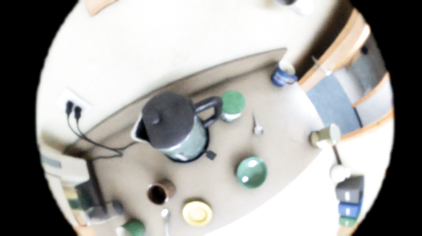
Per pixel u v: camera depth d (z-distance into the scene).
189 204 0.339
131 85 0.299
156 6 0.154
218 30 0.282
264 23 0.311
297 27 0.374
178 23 0.215
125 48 0.197
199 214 0.336
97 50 0.151
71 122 0.222
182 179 0.379
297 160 0.414
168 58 0.294
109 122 0.337
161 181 0.325
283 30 0.372
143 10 0.147
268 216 1.058
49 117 0.116
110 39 0.155
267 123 0.460
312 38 0.502
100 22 0.108
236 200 0.362
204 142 0.364
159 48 0.251
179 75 0.377
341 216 0.844
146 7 0.145
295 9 0.169
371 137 0.596
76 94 0.181
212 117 0.378
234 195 0.368
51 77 0.073
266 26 0.327
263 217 1.055
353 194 0.683
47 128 0.116
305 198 1.117
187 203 0.351
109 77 0.229
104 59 0.181
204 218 0.330
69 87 0.149
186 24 0.227
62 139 0.218
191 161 0.382
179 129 0.212
